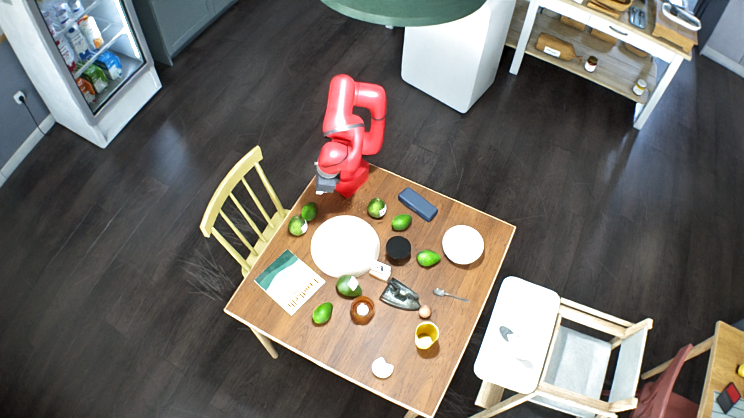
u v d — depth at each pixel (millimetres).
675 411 1673
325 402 2146
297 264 1707
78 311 2310
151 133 2977
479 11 2424
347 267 1666
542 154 2957
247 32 3524
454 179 2834
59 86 2415
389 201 1870
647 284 2486
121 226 2605
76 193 2716
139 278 2439
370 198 1875
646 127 3135
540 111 3156
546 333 1607
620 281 2498
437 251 1762
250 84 3215
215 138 2958
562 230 2668
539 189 2814
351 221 1726
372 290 1676
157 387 2132
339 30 3540
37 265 2437
